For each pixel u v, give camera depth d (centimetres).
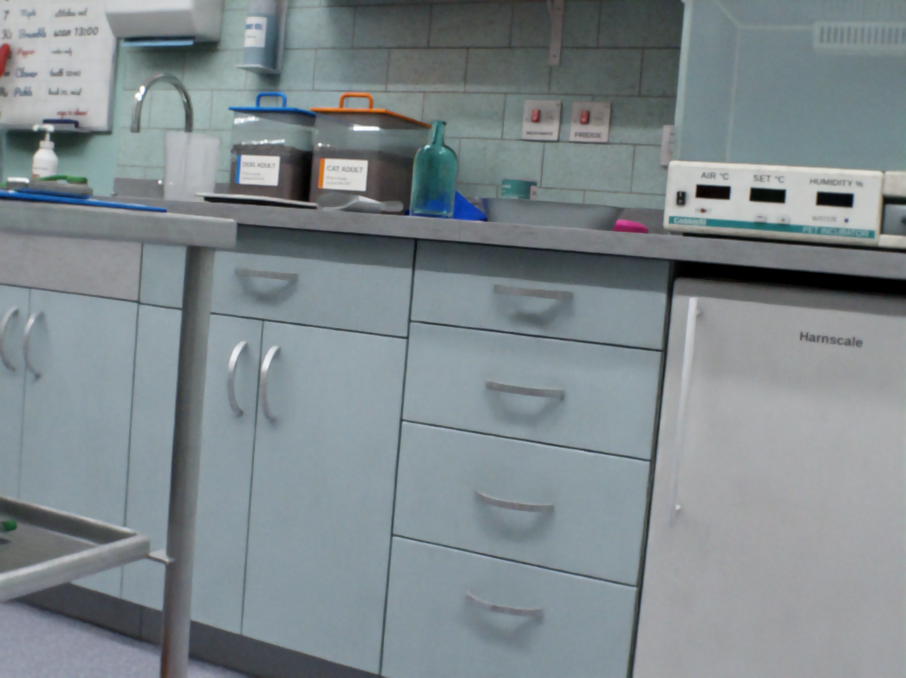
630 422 168.5
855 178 161.9
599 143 227.5
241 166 233.5
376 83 251.1
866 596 153.1
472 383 180.4
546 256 174.3
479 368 179.8
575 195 230.1
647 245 162.8
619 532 169.5
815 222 164.7
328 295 192.5
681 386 160.6
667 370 166.0
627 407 168.7
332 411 192.5
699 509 163.8
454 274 181.5
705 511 163.4
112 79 285.5
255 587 200.6
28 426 226.2
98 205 79.4
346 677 199.8
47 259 222.9
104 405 216.4
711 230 172.0
